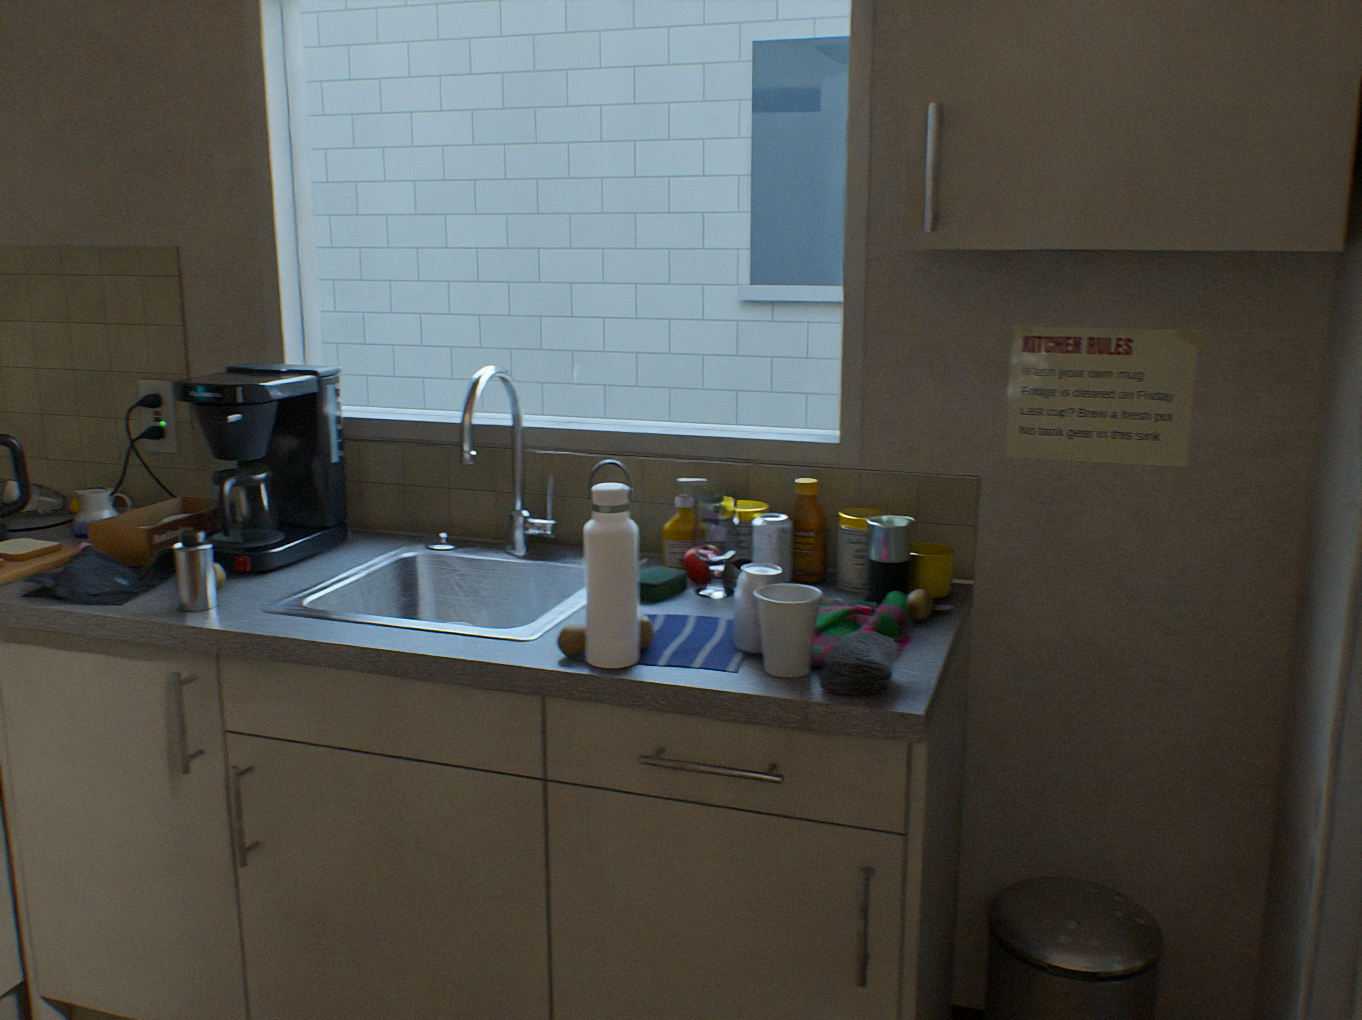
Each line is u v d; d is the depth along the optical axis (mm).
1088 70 1609
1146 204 1619
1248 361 1892
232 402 2100
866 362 2083
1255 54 1543
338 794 1900
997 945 1961
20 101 2541
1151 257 1907
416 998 1932
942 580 1993
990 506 2065
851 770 1615
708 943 1739
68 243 2575
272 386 2132
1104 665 2057
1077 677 2076
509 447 2336
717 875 1712
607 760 1732
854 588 2038
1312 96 1533
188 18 2373
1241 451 1921
